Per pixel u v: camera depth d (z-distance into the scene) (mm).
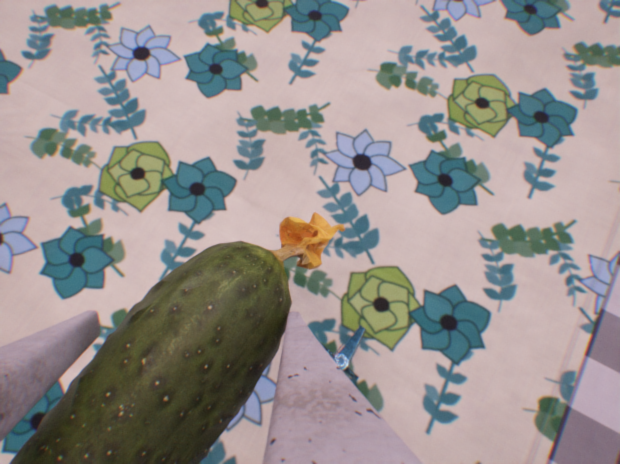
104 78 409
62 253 360
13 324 343
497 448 320
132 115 398
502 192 379
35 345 120
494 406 328
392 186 379
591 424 325
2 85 406
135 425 122
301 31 427
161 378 124
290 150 389
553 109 403
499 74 414
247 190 377
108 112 399
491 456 318
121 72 411
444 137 394
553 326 346
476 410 327
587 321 347
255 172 382
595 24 432
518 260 361
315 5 436
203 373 129
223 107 401
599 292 354
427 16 433
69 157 385
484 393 331
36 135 391
